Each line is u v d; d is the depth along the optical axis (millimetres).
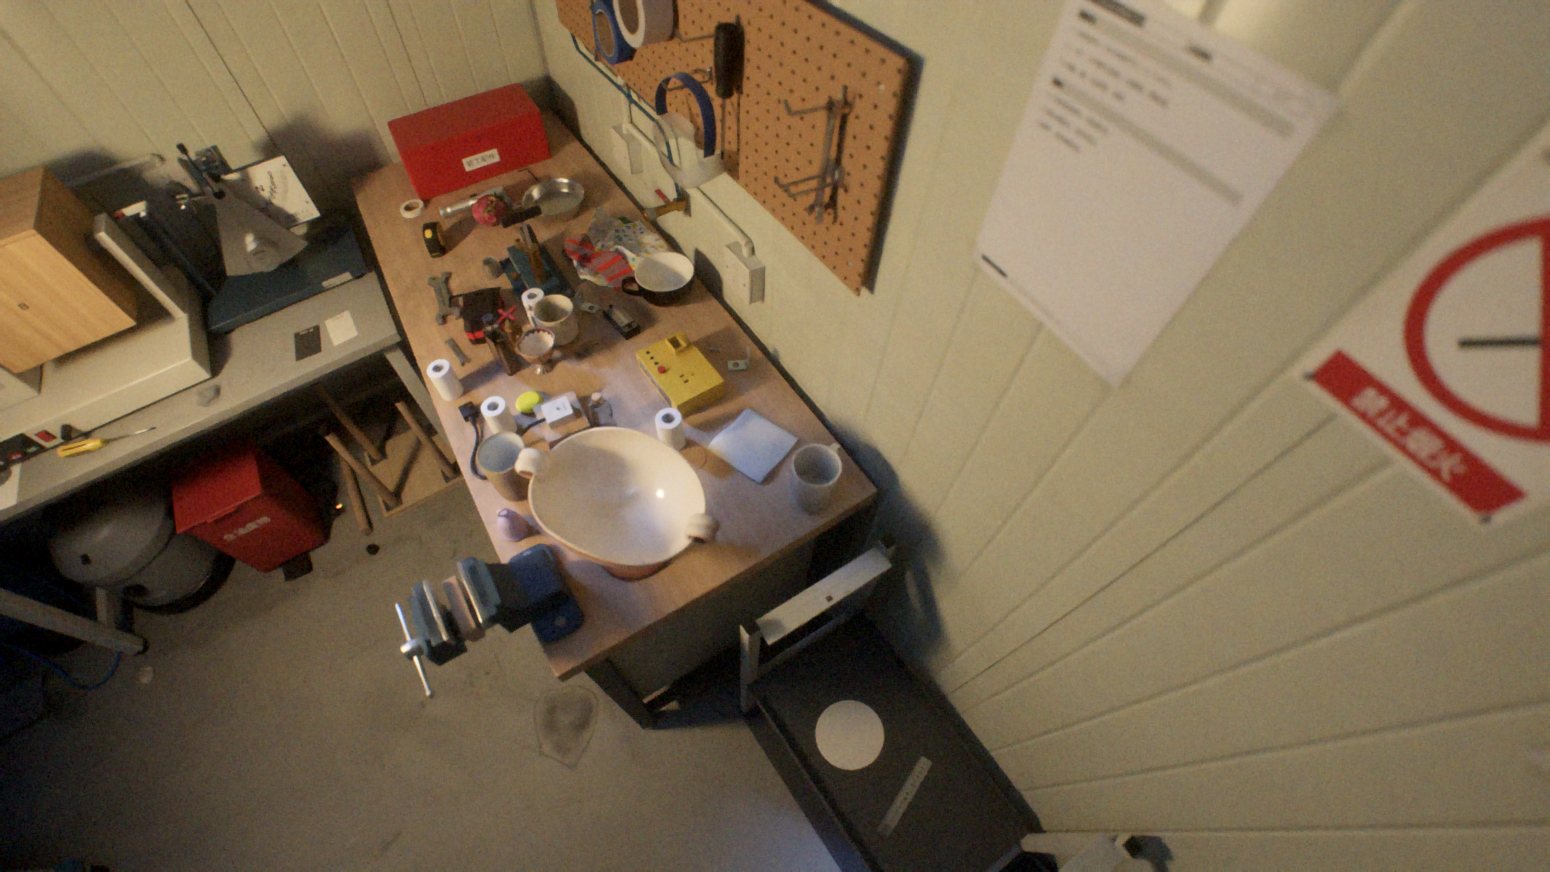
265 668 1658
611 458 961
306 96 1370
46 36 1028
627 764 1578
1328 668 492
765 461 1093
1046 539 772
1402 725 451
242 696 1612
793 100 758
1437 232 314
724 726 1641
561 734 1612
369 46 1371
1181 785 735
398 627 1748
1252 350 442
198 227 1430
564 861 1443
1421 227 319
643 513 956
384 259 1377
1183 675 655
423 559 1868
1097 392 598
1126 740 800
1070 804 1018
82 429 1184
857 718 1246
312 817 1459
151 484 1597
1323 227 364
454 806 1498
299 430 2045
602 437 940
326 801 1482
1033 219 568
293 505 1733
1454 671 400
